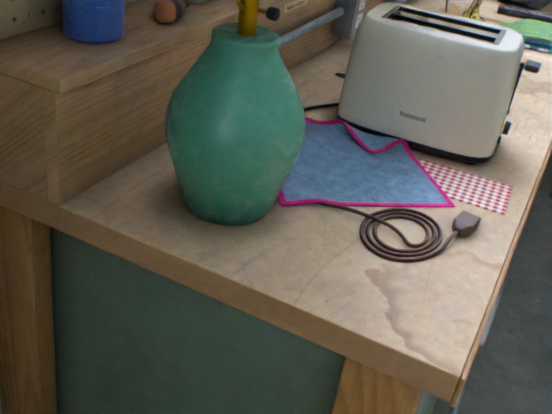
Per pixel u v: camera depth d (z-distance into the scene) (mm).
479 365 2045
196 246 823
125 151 952
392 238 894
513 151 1181
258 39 783
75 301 1010
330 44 1556
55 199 858
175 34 955
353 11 1484
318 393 862
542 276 2493
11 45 840
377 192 991
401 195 992
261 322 856
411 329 743
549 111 1371
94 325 1013
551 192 3035
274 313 769
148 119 977
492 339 2155
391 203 969
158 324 947
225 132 775
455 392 701
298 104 823
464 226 911
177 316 922
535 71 1065
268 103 782
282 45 1255
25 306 1001
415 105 1096
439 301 792
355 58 1116
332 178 1010
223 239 843
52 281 1015
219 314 884
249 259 815
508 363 2069
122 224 843
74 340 1051
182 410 1001
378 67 1096
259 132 780
